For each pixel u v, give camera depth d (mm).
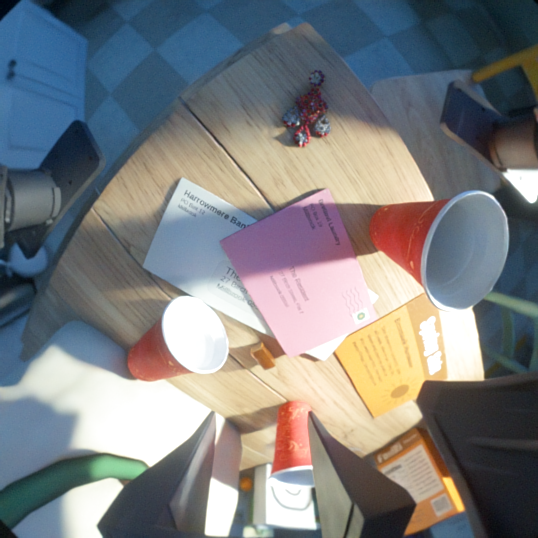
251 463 366
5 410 97
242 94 165
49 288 223
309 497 348
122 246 210
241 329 246
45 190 156
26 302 934
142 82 698
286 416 265
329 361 266
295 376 273
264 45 148
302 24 139
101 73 651
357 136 180
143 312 237
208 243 209
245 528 373
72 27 506
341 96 167
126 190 190
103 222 201
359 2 574
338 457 75
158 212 199
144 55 648
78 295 228
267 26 637
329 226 206
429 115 412
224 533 157
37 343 258
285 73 159
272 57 153
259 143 182
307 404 292
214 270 218
